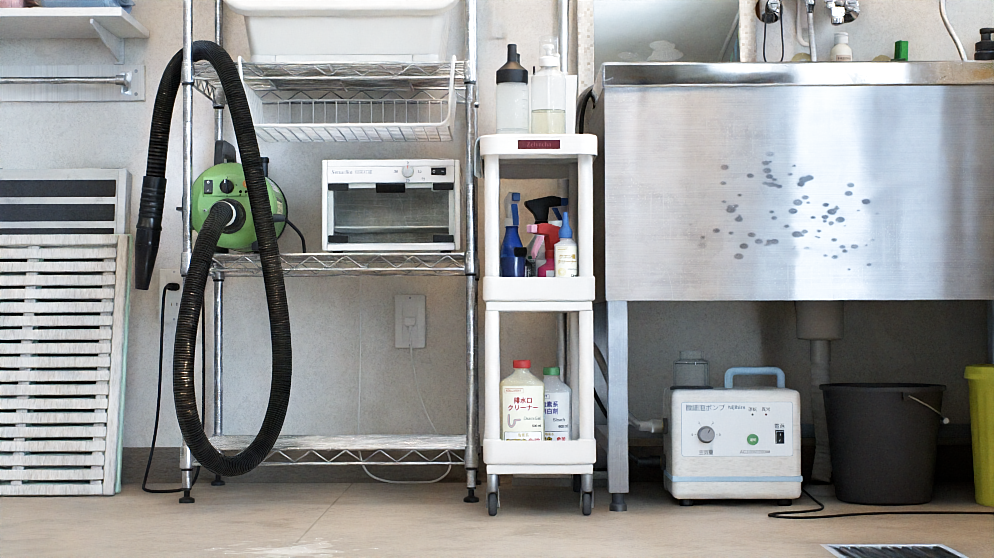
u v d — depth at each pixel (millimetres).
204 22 3702
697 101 3095
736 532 2790
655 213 3089
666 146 3093
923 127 3089
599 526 2853
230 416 3672
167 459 3668
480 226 3680
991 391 3140
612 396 3083
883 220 3084
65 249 3509
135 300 3683
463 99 3690
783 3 3689
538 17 3694
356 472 3663
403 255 3263
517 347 3670
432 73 3275
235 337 3678
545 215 3364
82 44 3703
